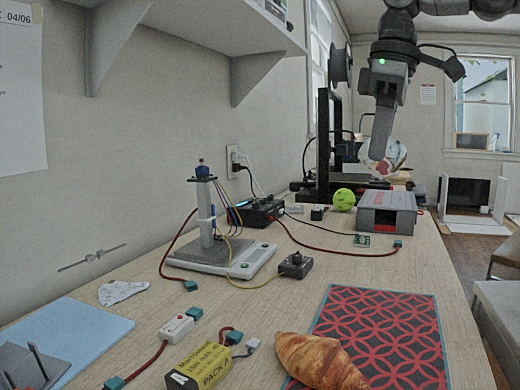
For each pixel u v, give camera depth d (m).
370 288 0.462
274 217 0.814
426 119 3.678
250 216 0.806
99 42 0.459
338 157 1.400
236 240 0.626
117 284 0.481
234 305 0.441
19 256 0.385
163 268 0.570
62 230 0.461
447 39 3.314
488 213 3.340
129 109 0.589
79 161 0.488
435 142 3.691
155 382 0.281
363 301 0.426
